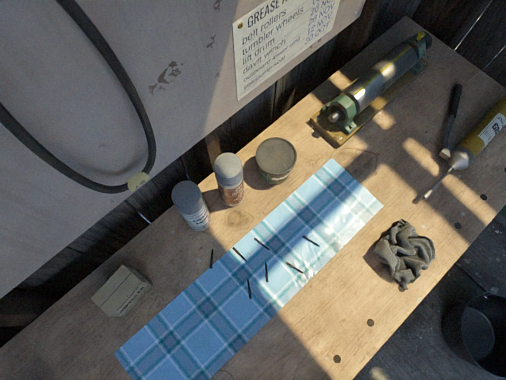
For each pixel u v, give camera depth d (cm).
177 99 59.4
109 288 77.2
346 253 90.1
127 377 80.2
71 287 108.4
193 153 101.9
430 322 167.3
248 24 57.8
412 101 105.6
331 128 99.4
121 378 80.1
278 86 109.7
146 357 81.5
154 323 84.1
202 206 78.1
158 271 88.3
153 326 83.8
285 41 70.5
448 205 94.5
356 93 92.9
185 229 92.0
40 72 37.9
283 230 91.8
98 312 84.9
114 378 80.1
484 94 106.6
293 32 70.1
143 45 45.5
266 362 81.4
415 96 106.2
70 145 49.2
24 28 33.4
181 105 61.5
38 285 92.8
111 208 69.9
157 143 64.8
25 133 36.9
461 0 163.2
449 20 173.9
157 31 45.4
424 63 107.0
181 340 82.8
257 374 80.6
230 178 75.5
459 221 93.0
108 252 109.3
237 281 87.5
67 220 62.0
